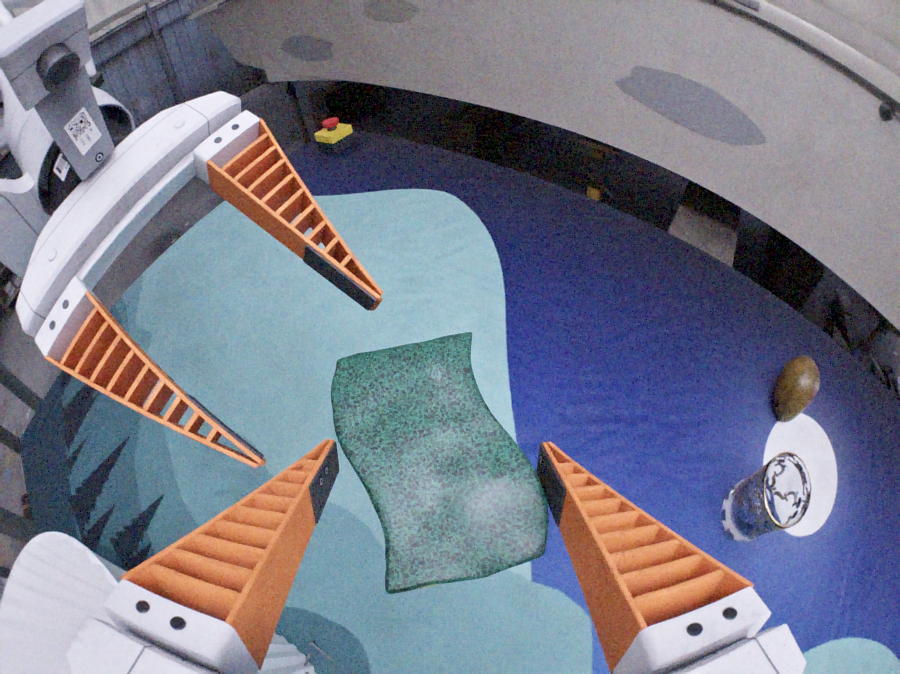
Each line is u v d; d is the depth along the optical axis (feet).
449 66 3.468
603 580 0.277
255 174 0.531
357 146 2.848
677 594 0.225
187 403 0.409
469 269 1.915
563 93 2.977
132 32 8.162
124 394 0.412
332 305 1.872
